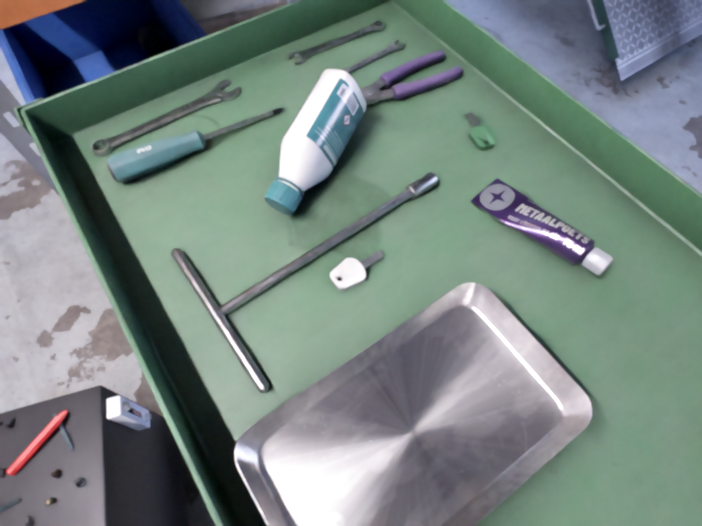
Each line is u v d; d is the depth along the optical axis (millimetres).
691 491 344
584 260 421
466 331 391
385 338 363
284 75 569
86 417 760
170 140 483
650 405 375
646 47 1649
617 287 428
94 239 430
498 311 382
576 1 2015
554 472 350
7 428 751
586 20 1948
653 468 352
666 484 346
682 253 446
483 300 391
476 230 458
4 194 1481
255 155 505
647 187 459
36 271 1344
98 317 1274
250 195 478
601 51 1849
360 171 495
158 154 475
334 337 402
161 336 402
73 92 485
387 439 348
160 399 327
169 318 410
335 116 447
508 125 529
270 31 569
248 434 330
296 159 435
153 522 850
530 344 366
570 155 507
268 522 299
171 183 485
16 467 712
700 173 1539
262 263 438
